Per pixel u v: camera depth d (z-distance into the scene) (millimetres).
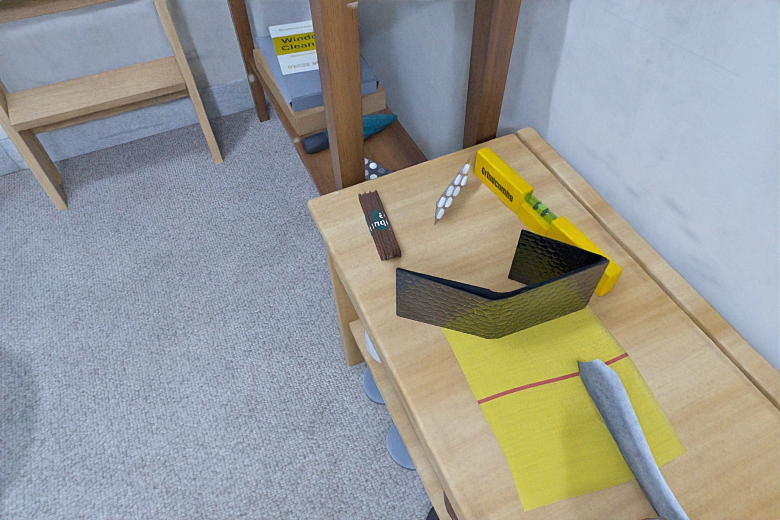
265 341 1044
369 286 576
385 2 1129
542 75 722
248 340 1046
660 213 610
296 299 1105
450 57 946
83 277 1150
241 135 1441
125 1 1196
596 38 609
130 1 1200
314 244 1197
